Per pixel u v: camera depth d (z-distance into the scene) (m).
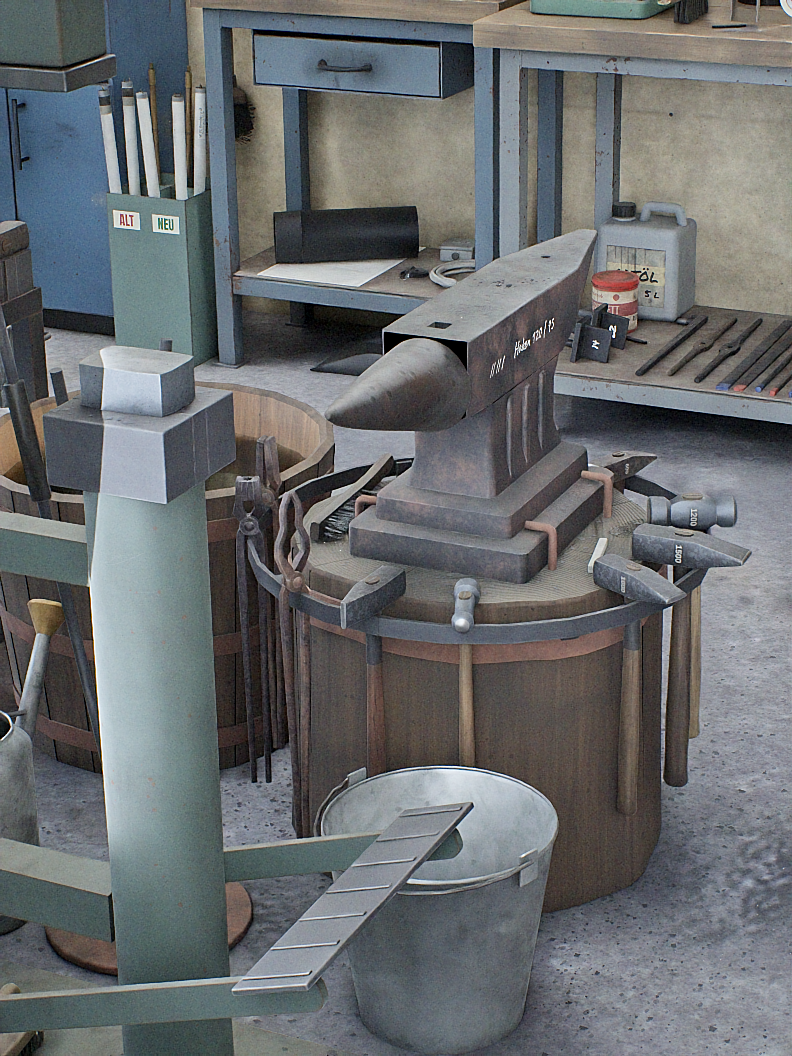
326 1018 2.868
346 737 3.087
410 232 5.280
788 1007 2.873
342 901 2.379
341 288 5.161
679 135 5.123
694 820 3.319
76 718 3.456
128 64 5.356
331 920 2.340
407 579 3.003
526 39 4.474
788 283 5.132
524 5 4.683
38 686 3.235
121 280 5.344
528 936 2.775
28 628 3.433
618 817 3.098
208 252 5.327
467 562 3.005
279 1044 2.790
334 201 5.564
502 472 3.035
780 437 4.835
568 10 4.543
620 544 3.103
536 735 2.996
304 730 3.052
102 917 2.530
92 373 2.272
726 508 3.127
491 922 2.706
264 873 2.652
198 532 2.326
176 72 5.555
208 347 5.393
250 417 3.723
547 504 3.097
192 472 2.280
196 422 2.272
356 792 2.877
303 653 3.010
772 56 4.273
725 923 3.058
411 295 5.086
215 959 2.506
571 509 3.104
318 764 3.140
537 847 2.854
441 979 2.732
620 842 3.114
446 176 5.410
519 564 2.973
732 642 3.885
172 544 2.303
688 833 3.284
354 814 2.879
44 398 3.683
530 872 2.696
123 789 2.410
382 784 2.903
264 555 3.166
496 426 3.000
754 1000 2.889
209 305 5.368
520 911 2.731
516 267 3.179
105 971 2.965
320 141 5.524
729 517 3.128
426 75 4.876
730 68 4.359
